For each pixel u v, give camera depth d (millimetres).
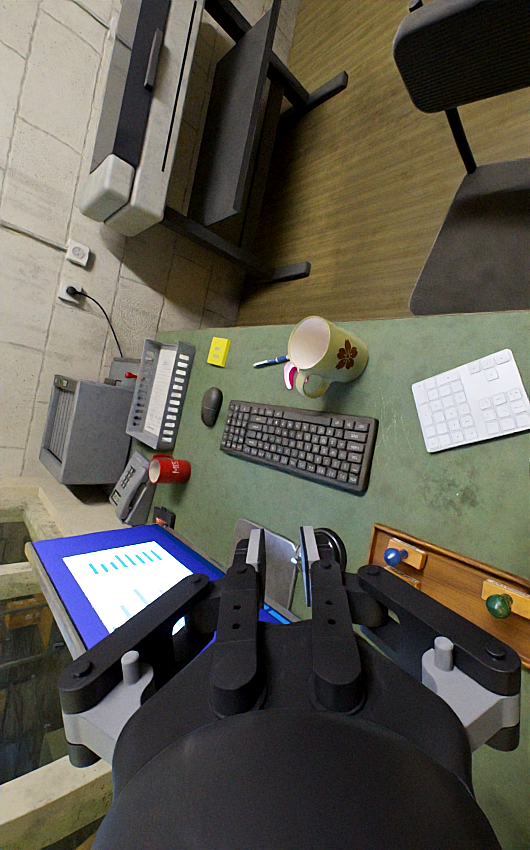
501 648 100
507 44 570
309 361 709
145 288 1887
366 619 139
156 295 1931
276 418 824
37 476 1666
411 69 674
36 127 1494
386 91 1698
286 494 789
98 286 1733
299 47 2235
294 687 94
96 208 1454
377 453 647
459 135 816
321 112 2005
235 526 877
